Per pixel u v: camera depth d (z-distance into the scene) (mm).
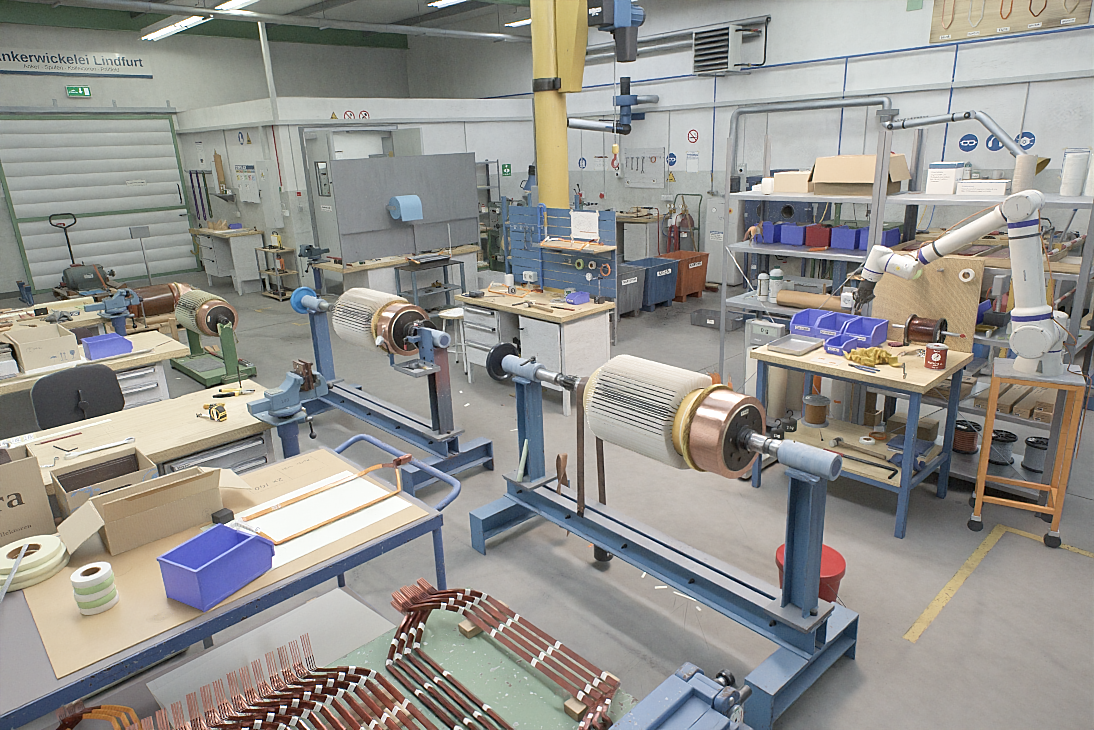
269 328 8603
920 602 3204
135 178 11915
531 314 5429
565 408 5482
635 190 11360
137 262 12162
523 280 6384
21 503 2528
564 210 5810
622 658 2934
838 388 4586
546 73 5865
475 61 13395
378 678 1523
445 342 4169
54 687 1620
